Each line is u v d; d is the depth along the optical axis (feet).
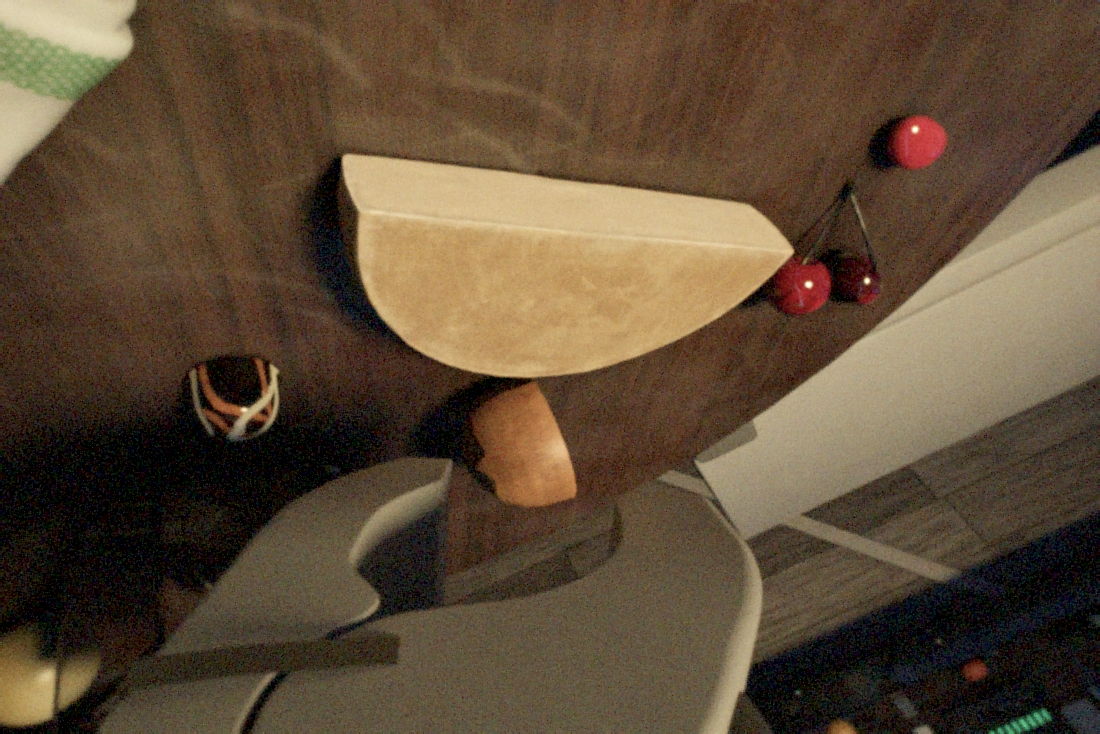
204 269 0.599
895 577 5.456
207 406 0.660
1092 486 5.365
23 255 0.532
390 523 0.426
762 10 0.586
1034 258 1.677
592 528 6.509
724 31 0.589
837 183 0.807
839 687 4.519
